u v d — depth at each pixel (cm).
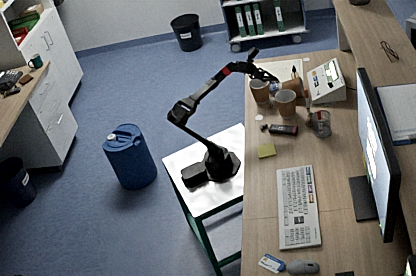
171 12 445.0
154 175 309.1
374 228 151.2
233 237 256.7
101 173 328.9
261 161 192.4
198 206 205.9
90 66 468.2
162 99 384.9
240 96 361.3
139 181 301.1
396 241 144.1
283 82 219.2
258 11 386.2
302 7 376.3
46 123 316.8
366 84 149.2
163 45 462.8
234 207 274.3
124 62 455.0
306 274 143.5
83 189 319.8
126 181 301.1
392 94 150.7
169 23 453.4
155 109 375.8
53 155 328.9
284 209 167.2
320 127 192.5
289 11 425.2
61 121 339.2
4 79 314.2
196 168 217.8
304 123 204.3
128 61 454.4
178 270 247.4
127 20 454.7
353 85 217.0
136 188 304.5
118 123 373.3
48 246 283.3
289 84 215.9
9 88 306.5
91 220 293.7
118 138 298.2
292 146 194.7
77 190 320.5
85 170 336.1
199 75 400.3
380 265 138.9
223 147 220.6
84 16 454.6
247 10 386.6
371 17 196.5
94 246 275.2
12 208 321.5
